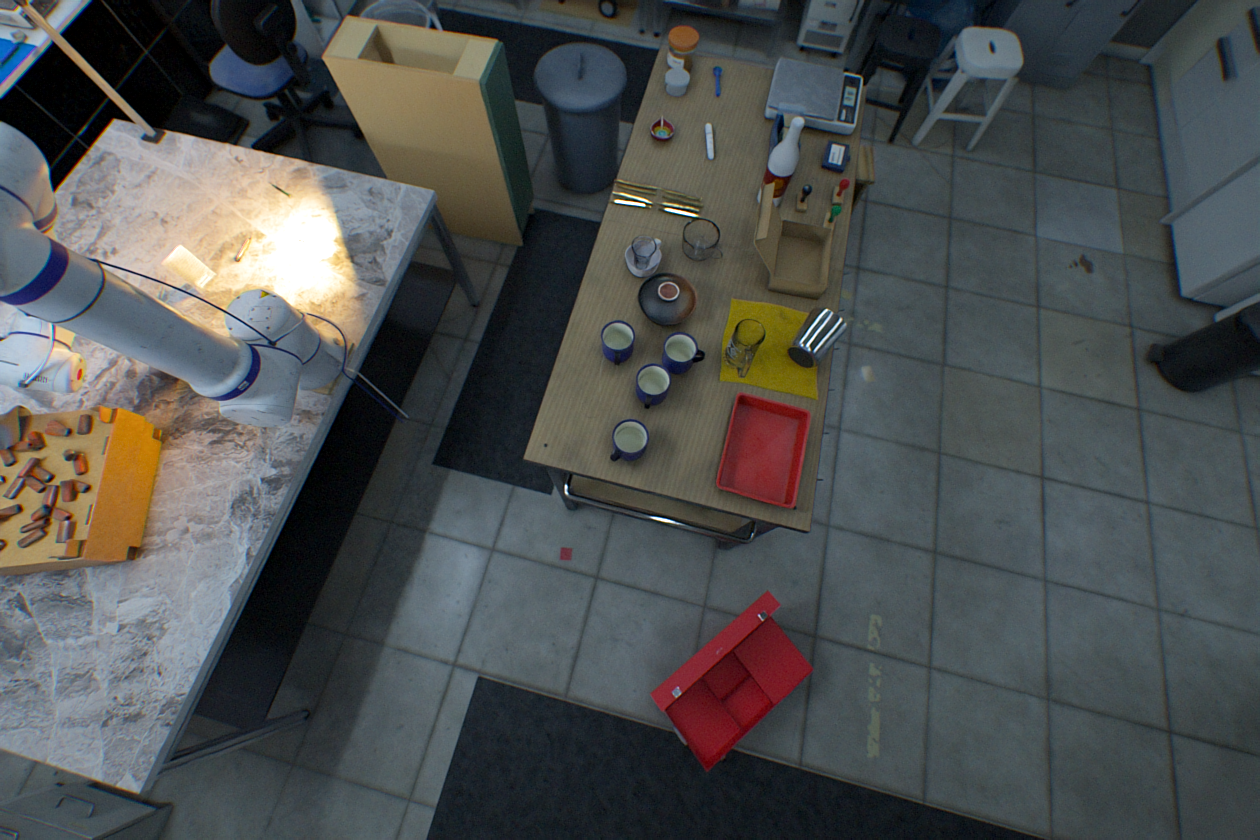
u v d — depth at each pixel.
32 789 1.820
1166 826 1.828
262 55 2.249
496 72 1.885
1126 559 2.143
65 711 1.278
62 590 1.374
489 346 2.436
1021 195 2.795
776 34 3.003
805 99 1.705
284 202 1.821
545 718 1.913
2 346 1.148
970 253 2.660
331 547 1.893
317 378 1.533
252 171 1.866
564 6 3.264
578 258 2.612
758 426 1.364
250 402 1.263
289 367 1.353
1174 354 2.375
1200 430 2.344
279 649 1.774
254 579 1.445
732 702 1.831
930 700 1.955
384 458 2.247
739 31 3.210
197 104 2.767
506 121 2.065
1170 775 1.882
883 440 2.306
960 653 2.012
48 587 1.376
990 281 2.603
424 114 1.987
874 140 2.916
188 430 1.530
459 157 2.156
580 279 2.569
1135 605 2.082
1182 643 2.035
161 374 1.559
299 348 1.396
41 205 0.892
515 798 1.828
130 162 1.873
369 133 2.140
